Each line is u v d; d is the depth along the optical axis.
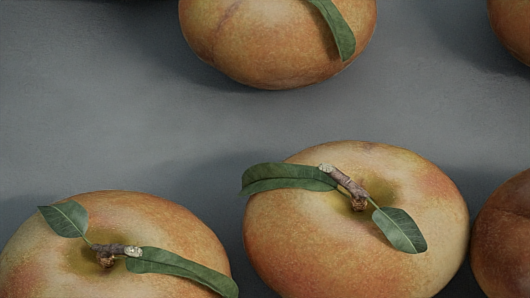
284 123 0.462
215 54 0.435
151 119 0.463
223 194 0.442
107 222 0.361
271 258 0.371
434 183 0.374
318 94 0.470
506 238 0.360
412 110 0.465
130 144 0.456
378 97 0.469
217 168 0.449
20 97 0.470
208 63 0.450
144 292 0.348
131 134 0.459
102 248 0.349
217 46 0.430
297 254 0.362
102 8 0.499
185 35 0.448
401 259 0.359
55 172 0.449
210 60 0.443
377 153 0.378
